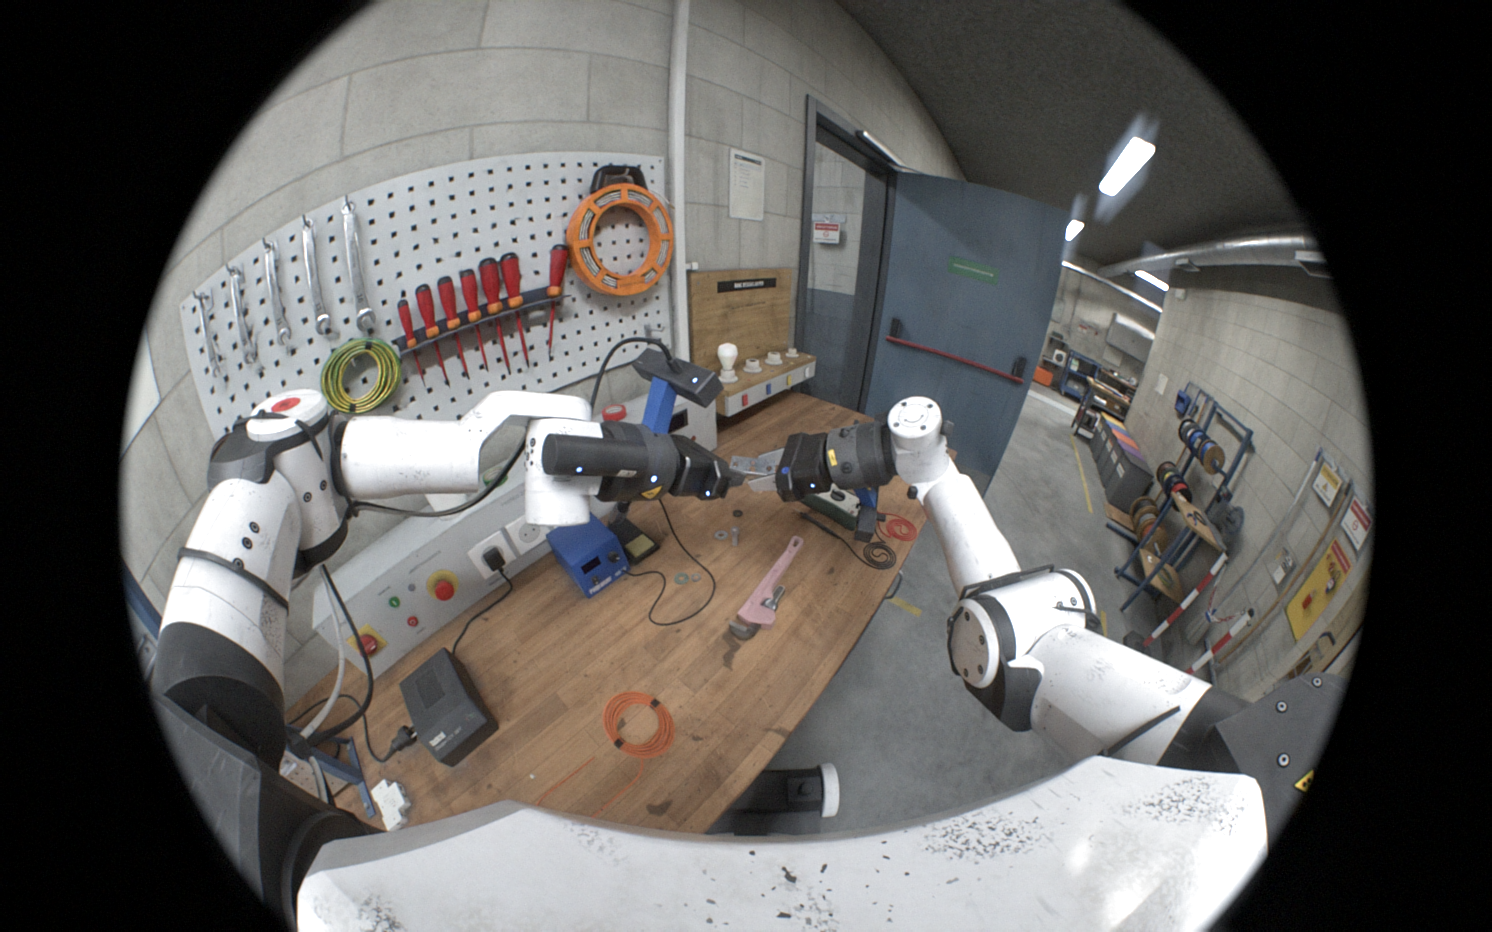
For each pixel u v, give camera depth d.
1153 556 1.409
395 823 0.213
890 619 1.610
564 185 0.460
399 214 0.258
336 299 0.241
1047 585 0.230
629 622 0.605
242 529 0.053
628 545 0.725
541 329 0.601
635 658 0.551
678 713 0.482
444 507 0.497
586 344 0.702
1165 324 1.783
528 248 0.488
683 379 0.337
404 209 0.259
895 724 1.206
